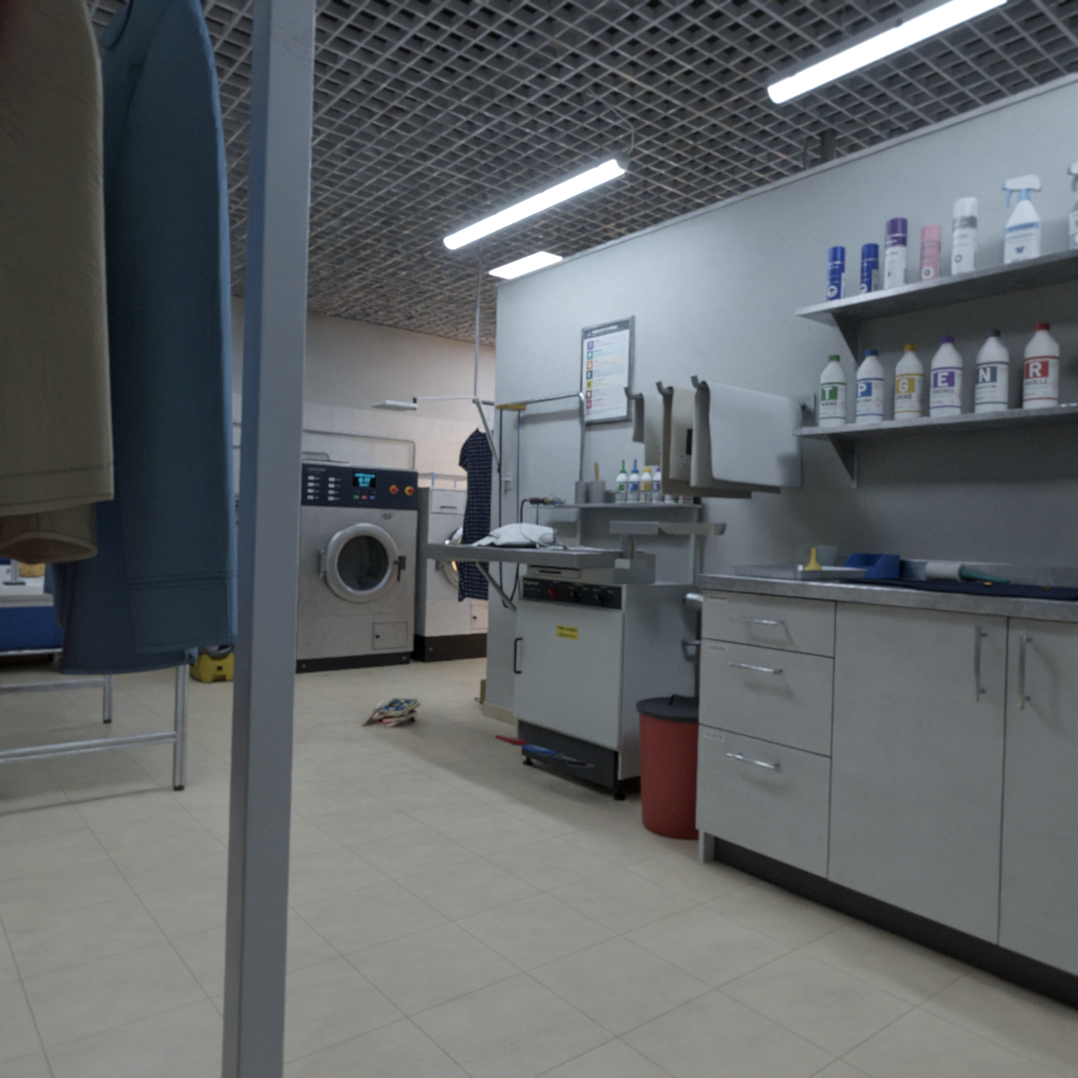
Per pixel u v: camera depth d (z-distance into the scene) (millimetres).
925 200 2677
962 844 1932
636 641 3122
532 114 3565
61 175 686
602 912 2200
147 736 3007
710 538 3327
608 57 3155
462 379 7883
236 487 6582
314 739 3880
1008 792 1858
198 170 767
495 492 4472
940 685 1980
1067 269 2243
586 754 3232
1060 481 2356
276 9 1031
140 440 756
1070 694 1767
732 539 3242
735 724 2441
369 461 7297
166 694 4781
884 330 2776
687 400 2814
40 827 2680
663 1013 1744
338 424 7109
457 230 3986
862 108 3462
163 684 5069
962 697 1940
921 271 2553
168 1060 1544
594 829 2813
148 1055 1556
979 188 2547
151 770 3324
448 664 6137
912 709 2032
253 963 1036
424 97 3466
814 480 2968
